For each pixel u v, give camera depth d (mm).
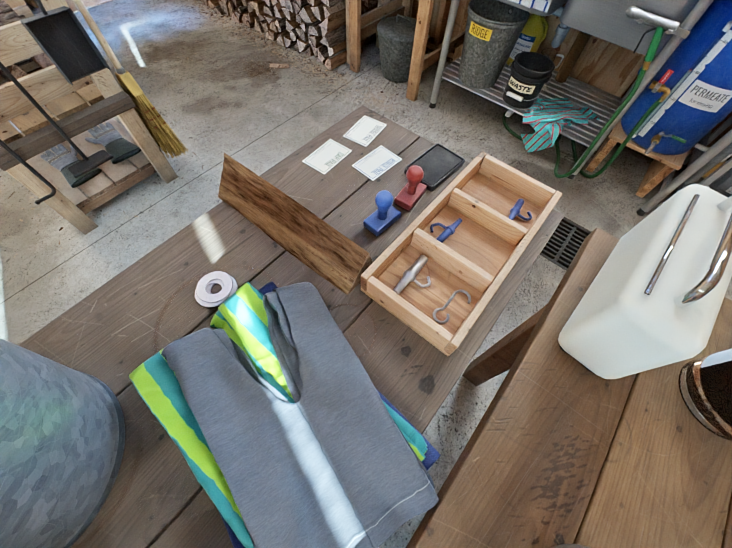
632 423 396
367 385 406
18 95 1002
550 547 331
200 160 1638
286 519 323
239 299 452
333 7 1847
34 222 1401
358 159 655
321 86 2012
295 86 2000
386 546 903
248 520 312
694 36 1211
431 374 445
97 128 1537
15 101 1005
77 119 1092
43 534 285
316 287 505
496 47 1533
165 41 2209
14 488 246
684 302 301
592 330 362
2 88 966
